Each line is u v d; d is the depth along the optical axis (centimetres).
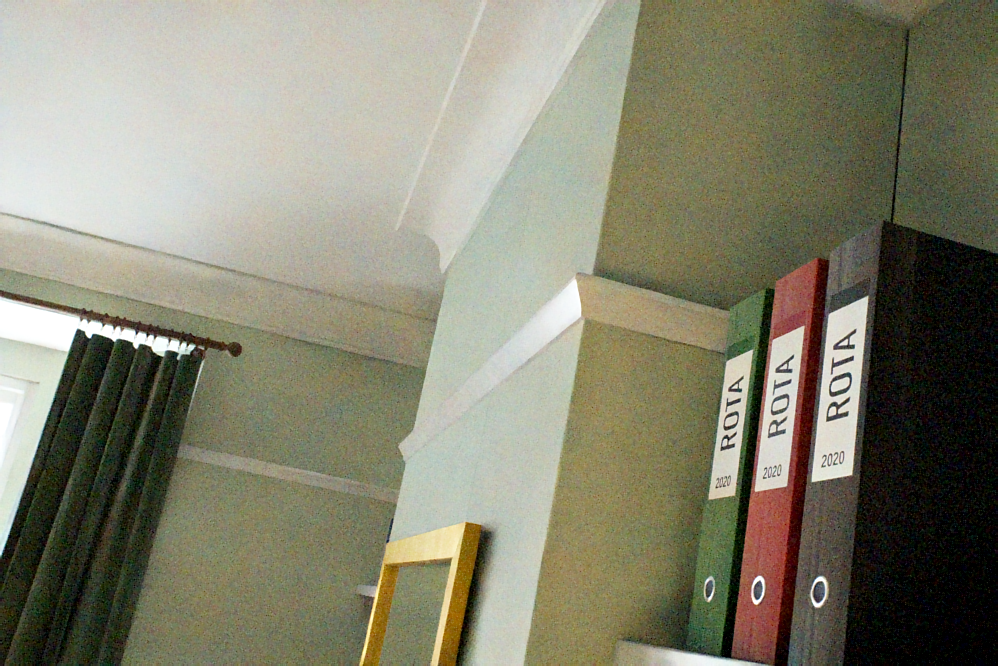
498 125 191.2
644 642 100.8
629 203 112.2
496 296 169.1
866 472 68.0
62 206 306.0
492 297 173.1
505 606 110.1
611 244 110.5
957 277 73.6
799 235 116.5
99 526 318.2
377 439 349.5
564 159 140.6
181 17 186.6
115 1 185.5
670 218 113.0
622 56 121.1
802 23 123.9
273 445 340.6
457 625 123.7
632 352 108.0
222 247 315.3
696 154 115.8
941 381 71.1
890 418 69.4
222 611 324.3
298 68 196.8
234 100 215.4
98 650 301.3
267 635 325.9
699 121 117.0
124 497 310.1
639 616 101.3
